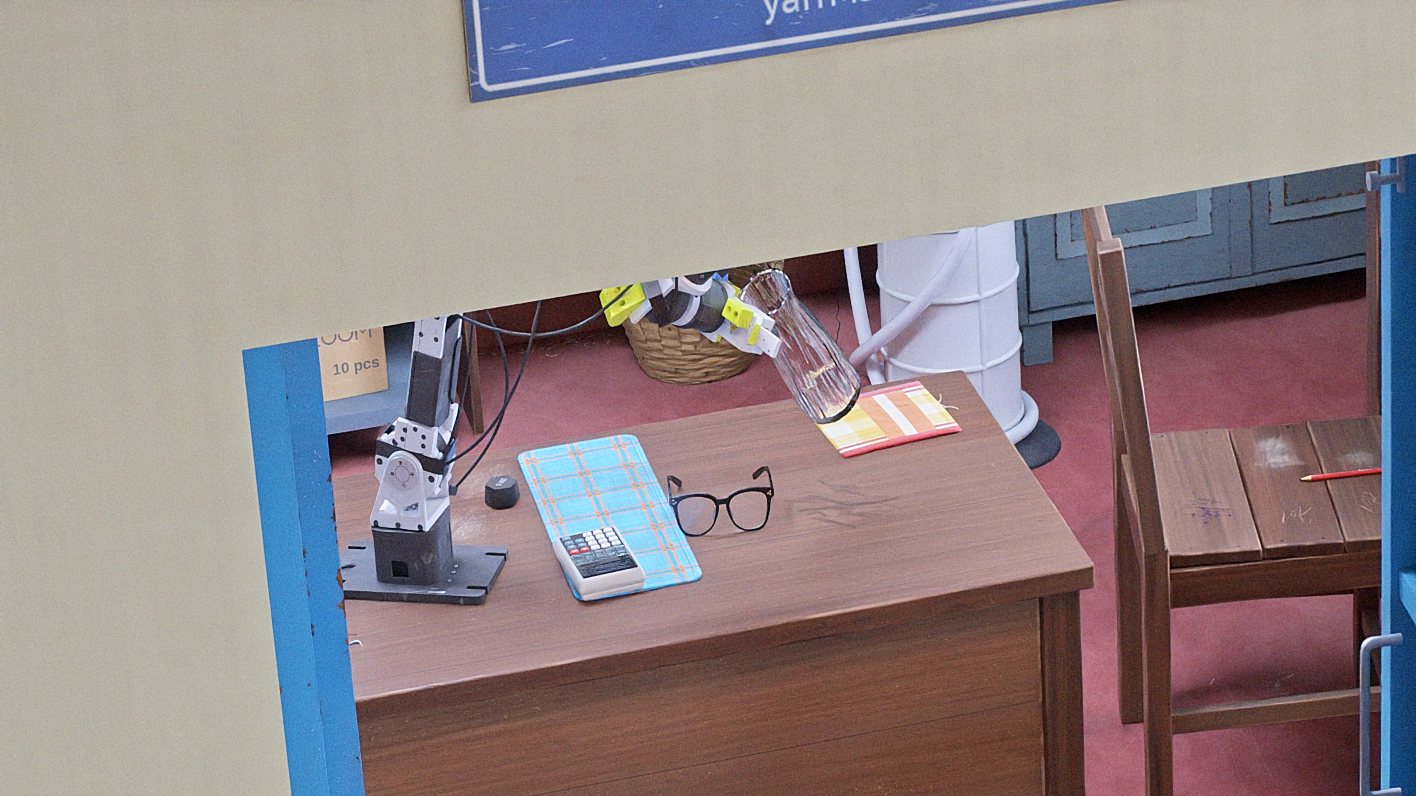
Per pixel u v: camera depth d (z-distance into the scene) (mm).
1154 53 2827
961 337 7314
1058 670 5069
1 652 2808
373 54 2715
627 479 5322
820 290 8182
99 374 2753
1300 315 7885
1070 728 5101
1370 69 2864
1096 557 7083
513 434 7722
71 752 2844
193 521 2803
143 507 2792
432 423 5008
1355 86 2867
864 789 5087
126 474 2781
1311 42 2848
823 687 5027
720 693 5001
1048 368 7774
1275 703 6127
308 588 3099
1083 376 7729
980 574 5014
